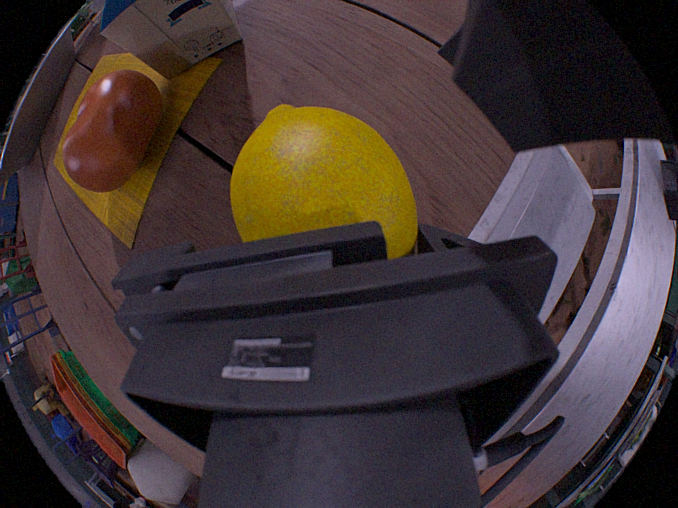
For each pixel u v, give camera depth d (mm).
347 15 130
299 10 130
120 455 724
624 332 142
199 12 83
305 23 132
